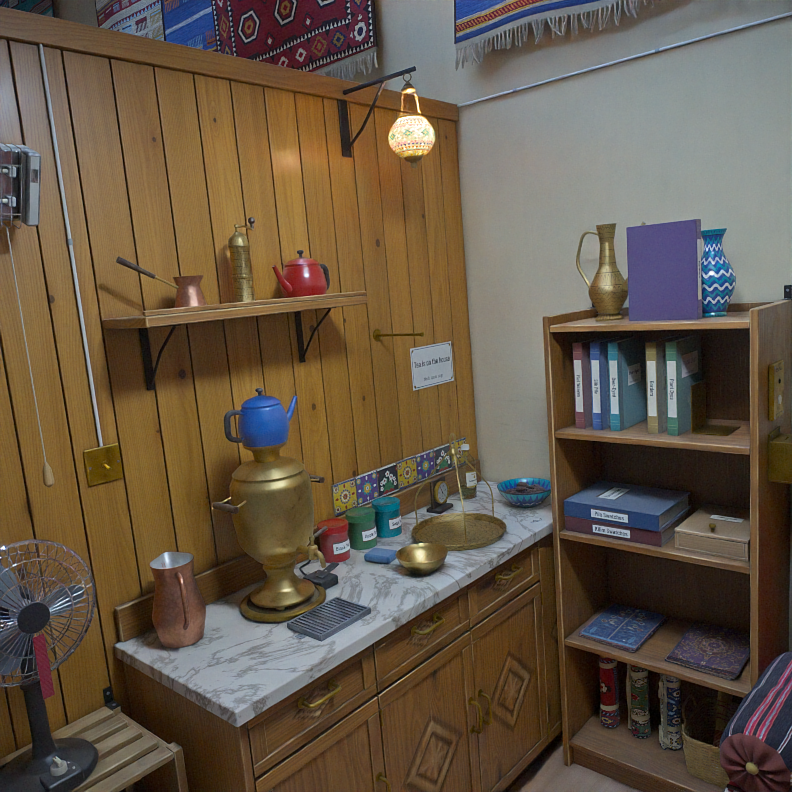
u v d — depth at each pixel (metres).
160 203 1.779
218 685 1.510
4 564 1.542
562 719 2.403
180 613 1.667
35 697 1.441
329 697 1.576
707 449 1.930
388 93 2.357
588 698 2.505
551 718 2.427
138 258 1.743
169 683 1.572
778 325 1.931
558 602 2.331
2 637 1.379
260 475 1.739
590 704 2.519
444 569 2.018
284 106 2.055
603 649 2.264
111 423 1.710
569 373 2.291
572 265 2.457
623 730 2.436
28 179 1.423
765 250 2.054
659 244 1.997
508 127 2.524
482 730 2.044
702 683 2.056
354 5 2.812
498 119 2.545
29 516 1.578
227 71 1.889
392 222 2.422
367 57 2.883
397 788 1.826
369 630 1.697
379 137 2.356
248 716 1.431
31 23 1.518
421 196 2.530
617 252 2.344
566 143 2.393
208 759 1.547
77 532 1.660
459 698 2.026
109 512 1.716
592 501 2.248
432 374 2.621
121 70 1.687
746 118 2.026
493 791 2.172
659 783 2.236
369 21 2.769
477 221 2.678
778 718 1.637
